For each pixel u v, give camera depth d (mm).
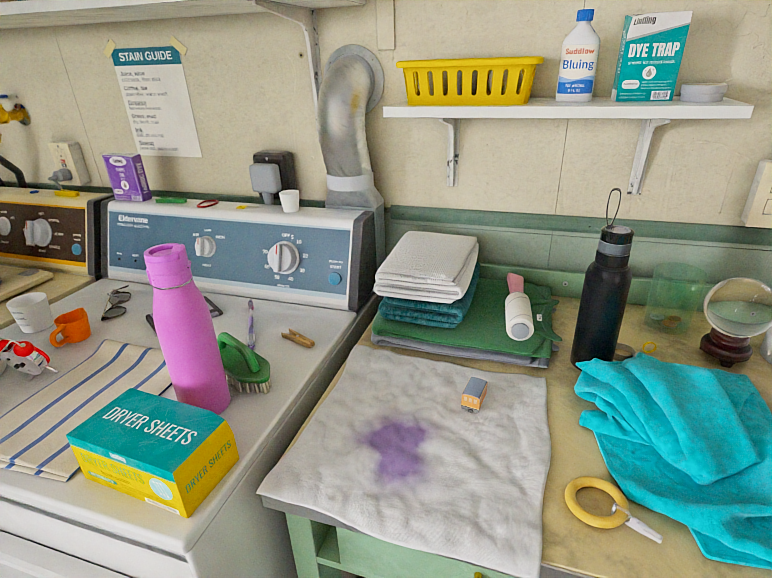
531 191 954
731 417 603
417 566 613
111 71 1132
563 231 970
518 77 779
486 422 675
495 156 945
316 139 1047
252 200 1166
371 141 1010
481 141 940
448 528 525
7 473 603
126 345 838
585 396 715
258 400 716
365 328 1021
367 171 971
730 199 853
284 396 723
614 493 550
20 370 785
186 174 1200
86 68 1149
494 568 490
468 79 775
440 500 561
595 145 881
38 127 1281
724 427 596
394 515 543
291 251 964
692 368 682
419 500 563
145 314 975
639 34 709
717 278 920
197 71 1062
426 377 772
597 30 801
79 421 679
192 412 586
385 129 989
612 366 698
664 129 835
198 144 1146
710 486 565
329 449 640
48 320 935
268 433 659
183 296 603
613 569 482
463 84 782
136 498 562
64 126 1252
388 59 925
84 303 1029
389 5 877
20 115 1260
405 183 1029
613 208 921
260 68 1014
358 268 941
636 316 934
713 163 836
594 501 555
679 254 921
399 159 1009
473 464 605
